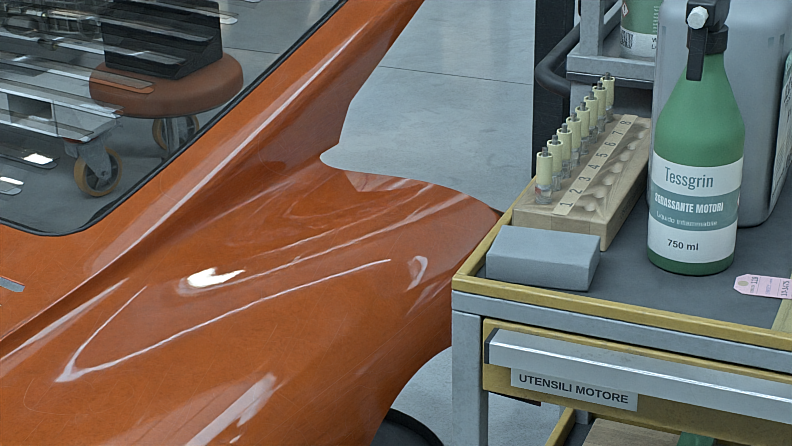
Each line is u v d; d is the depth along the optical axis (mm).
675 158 1293
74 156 3518
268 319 1915
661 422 1291
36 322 1899
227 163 2241
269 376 1818
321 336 1909
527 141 3891
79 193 3638
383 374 1946
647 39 1743
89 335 1906
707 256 1326
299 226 2192
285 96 2380
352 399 1885
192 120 3858
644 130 1585
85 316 1950
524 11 4985
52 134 3495
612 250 1391
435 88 4291
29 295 1945
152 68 2974
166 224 2117
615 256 1379
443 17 4942
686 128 1279
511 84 4308
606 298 1302
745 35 1336
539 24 3396
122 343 1875
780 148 1423
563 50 1927
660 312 1252
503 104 4155
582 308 1277
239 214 2245
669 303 1291
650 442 1789
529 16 4931
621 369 1251
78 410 1729
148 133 4007
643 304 1290
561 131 1453
